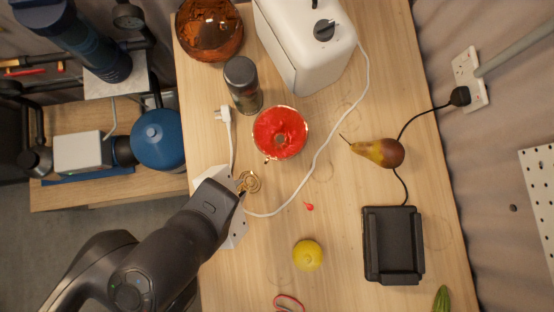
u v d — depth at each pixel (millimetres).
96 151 1077
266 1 624
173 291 426
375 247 706
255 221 771
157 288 407
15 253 1635
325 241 763
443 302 714
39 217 1661
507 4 546
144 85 948
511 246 639
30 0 633
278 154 721
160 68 1202
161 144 997
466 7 664
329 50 604
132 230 1649
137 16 721
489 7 580
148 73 965
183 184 1283
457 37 683
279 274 752
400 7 851
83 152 1077
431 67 810
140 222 1654
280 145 778
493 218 667
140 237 1643
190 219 499
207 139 801
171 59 1179
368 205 775
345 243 762
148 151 1006
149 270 410
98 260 486
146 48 902
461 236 763
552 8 461
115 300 416
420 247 705
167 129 1006
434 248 759
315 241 763
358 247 760
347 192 780
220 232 515
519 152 526
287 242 763
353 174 786
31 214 1664
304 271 700
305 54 602
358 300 743
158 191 1280
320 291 746
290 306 741
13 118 1310
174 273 427
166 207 1665
